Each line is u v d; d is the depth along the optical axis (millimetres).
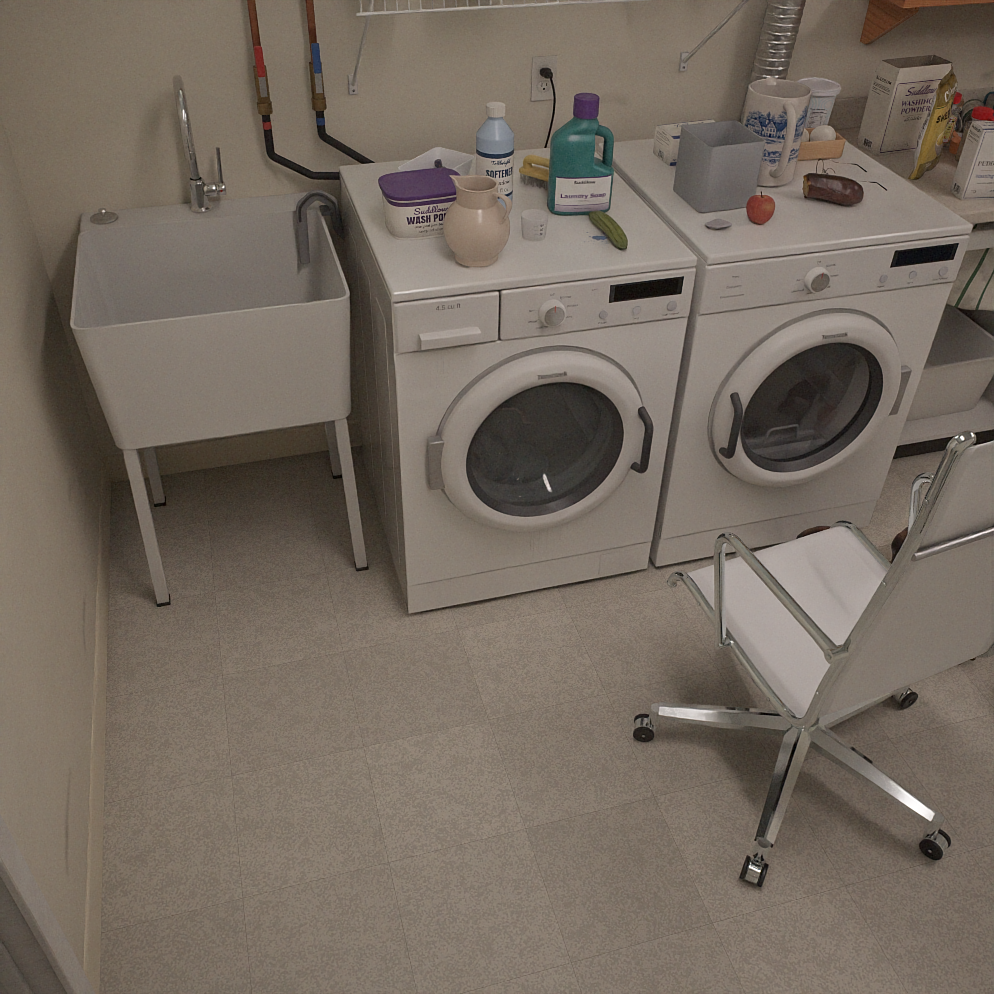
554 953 1968
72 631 2211
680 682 2505
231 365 2254
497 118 2231
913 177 2696
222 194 2556
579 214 2332
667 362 2346
